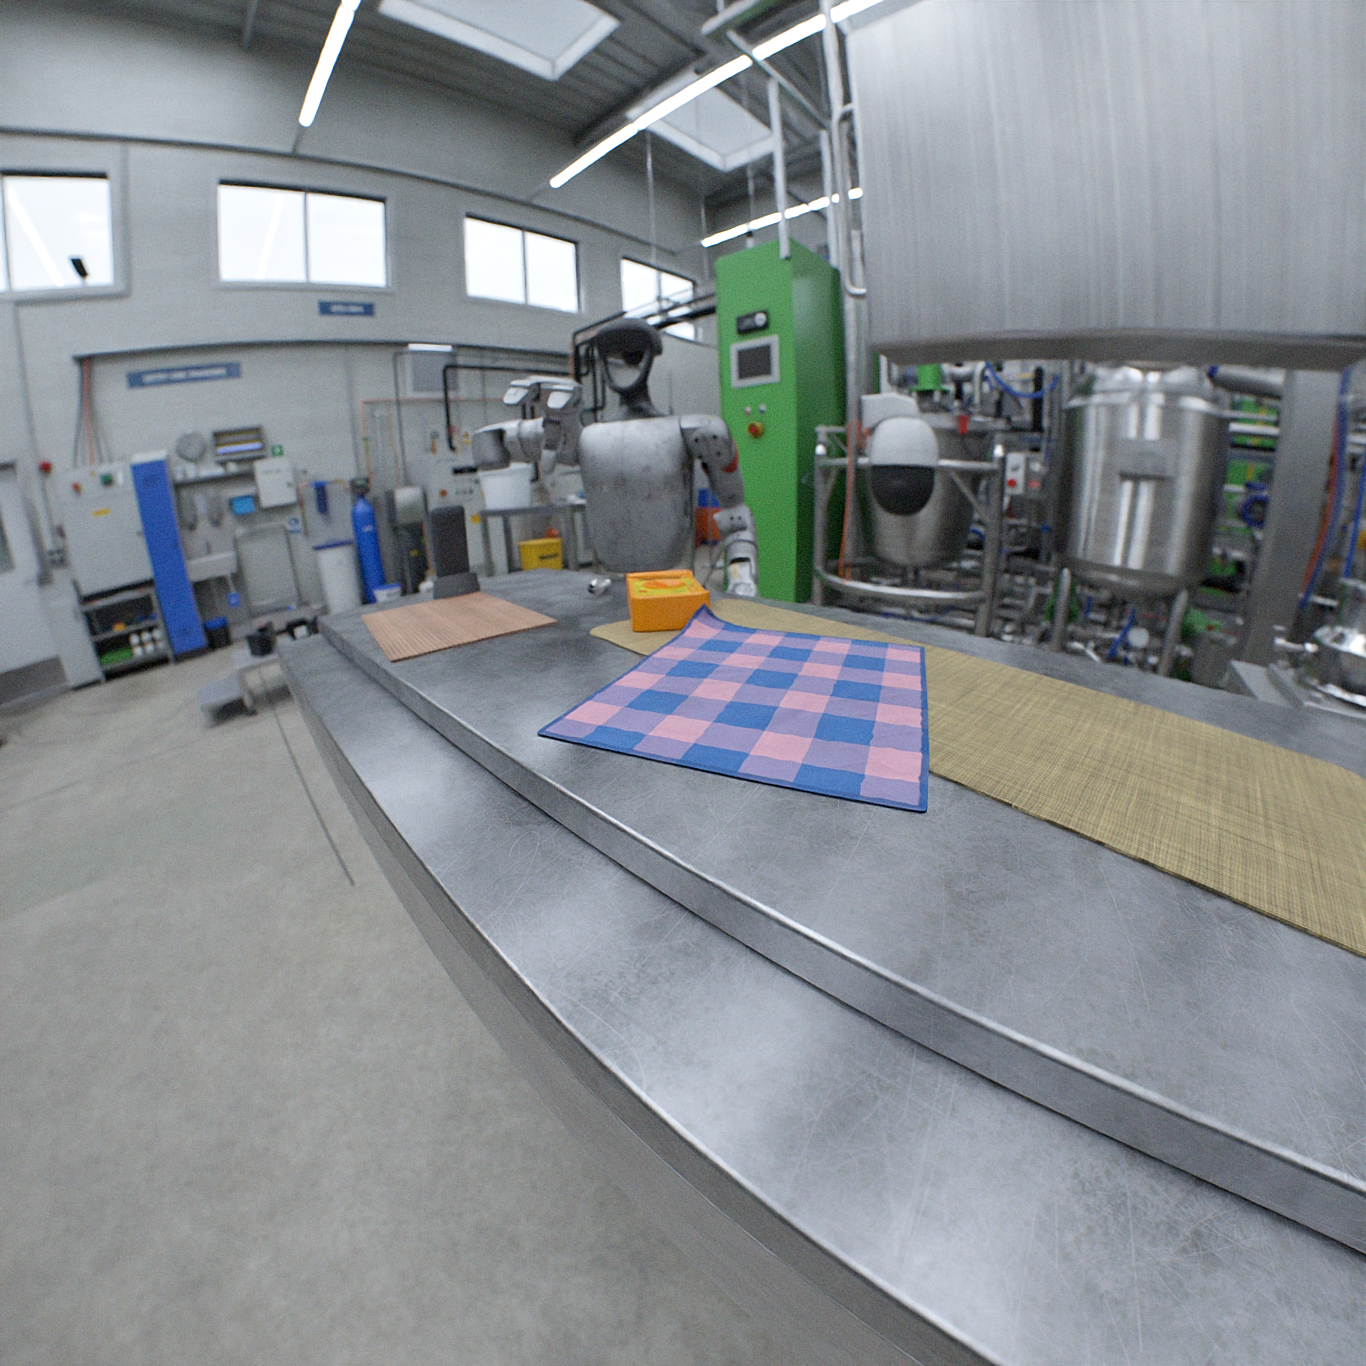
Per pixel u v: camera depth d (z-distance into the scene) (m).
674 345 7.655
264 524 4.388
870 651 0.413
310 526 4.735
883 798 0.224
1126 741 0.245
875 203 0.513
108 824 1.501
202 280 3.252
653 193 6.491
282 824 1.587
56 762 1.971
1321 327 0.245
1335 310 0.231
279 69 2.846
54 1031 0.707
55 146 1.947
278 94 2.959
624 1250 0.542
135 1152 0.543
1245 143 0.225
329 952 1.087
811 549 2.838
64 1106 0.569
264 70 2.766
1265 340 0.289
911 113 0.429
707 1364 0.391
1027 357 0.538
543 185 4.894
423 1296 0.456
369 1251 0.503
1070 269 0.397
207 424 3.731
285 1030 0.864
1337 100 0.158
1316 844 0.137
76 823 1.483
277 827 1.569
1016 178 0.391
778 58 3.793
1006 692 0.323
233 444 3.884
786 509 2.673
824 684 0.351
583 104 4.642
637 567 0.957
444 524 0.699
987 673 0.358
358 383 4.663
